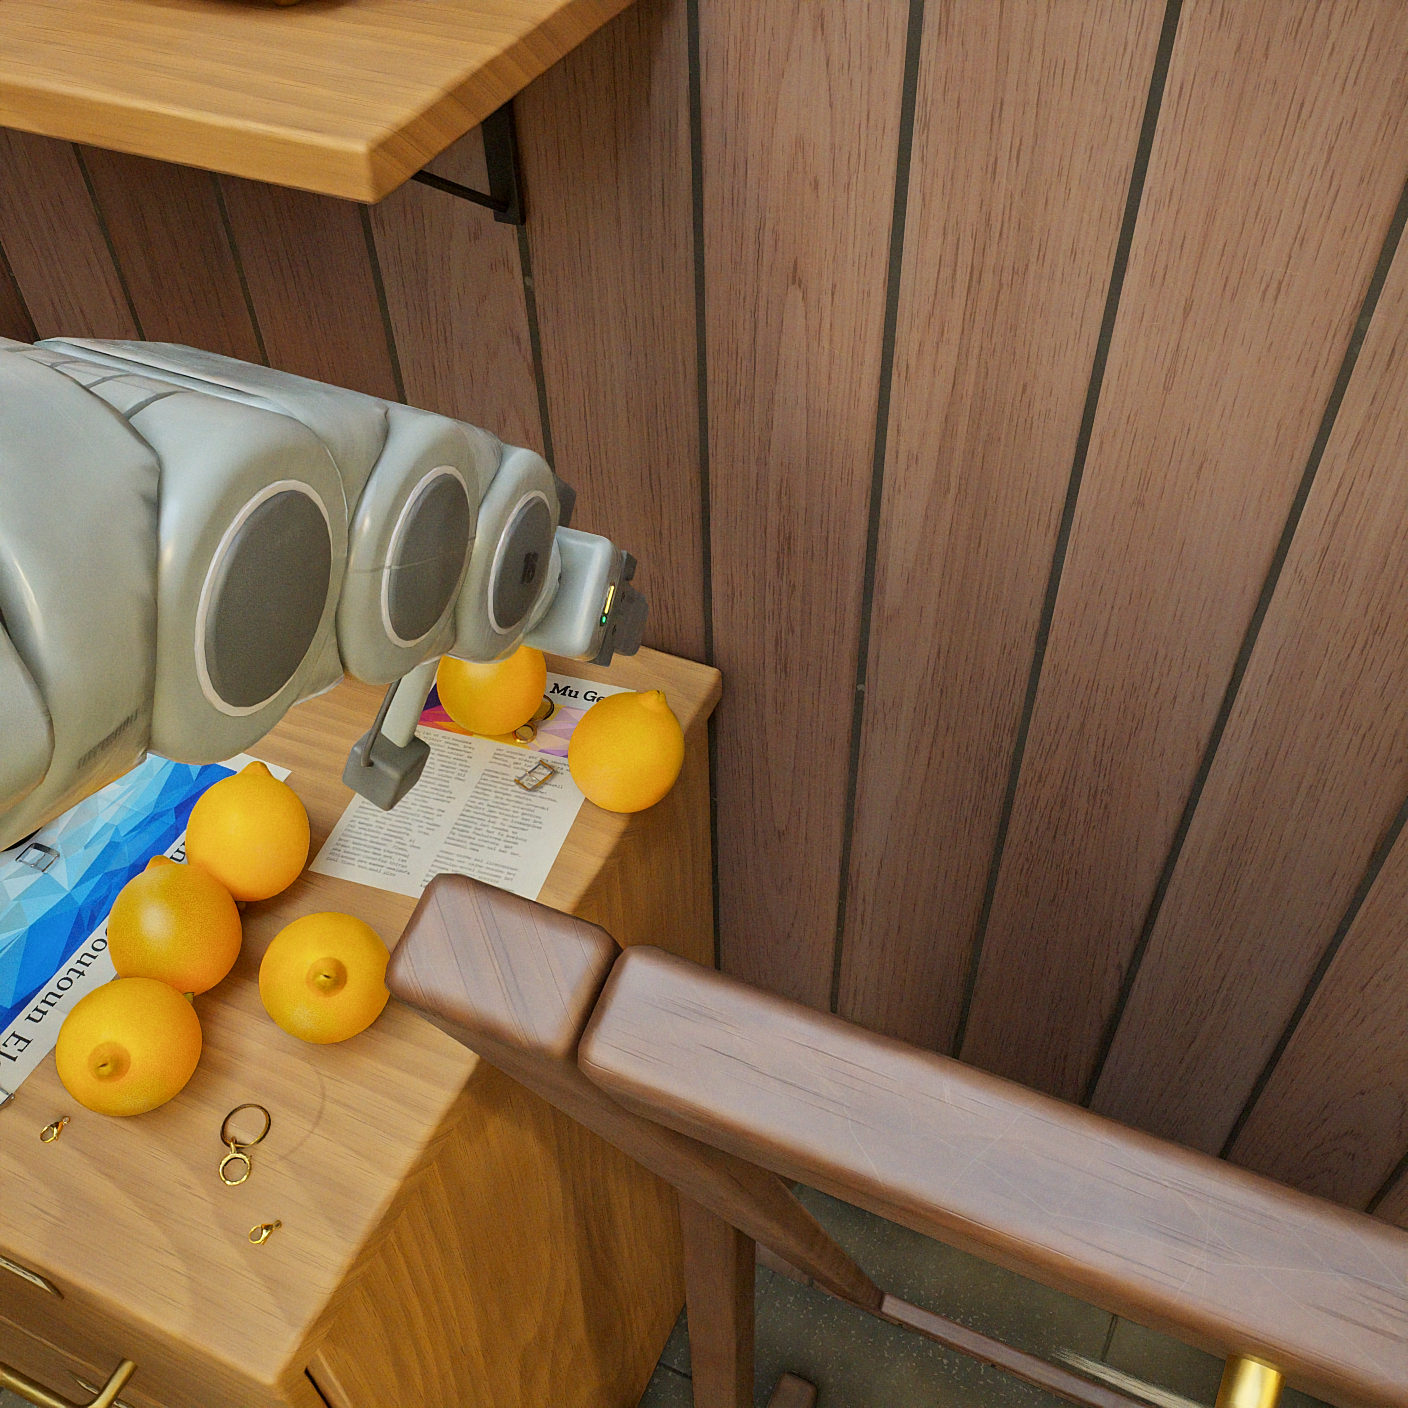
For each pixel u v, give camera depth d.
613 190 0.669
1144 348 0.609
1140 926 0.864
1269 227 0.552
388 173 0.436
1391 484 0.603
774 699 0.867
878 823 0.905
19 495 0.239
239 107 0.443
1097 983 0.920
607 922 0.835
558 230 0.698
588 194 0.676
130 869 0.763
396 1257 0.688
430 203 0.721
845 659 0.816
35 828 0.264
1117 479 0.658
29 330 0.935
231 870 0.707
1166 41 0.525
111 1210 0.630
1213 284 0.577
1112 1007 0.931
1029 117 0.564
